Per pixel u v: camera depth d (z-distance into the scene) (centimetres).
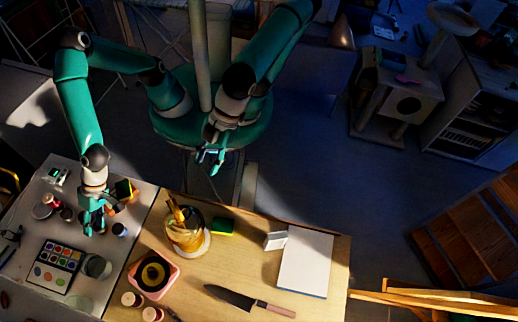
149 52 275.1
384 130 231.0
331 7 318.5
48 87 122.8
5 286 43.4
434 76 185.8
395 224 183.9
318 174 203.3
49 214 90.9
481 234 132.6
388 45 327.7
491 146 196.6
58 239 87.3
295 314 79.7
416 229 165.3
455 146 210.7
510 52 181.9
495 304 52.0
